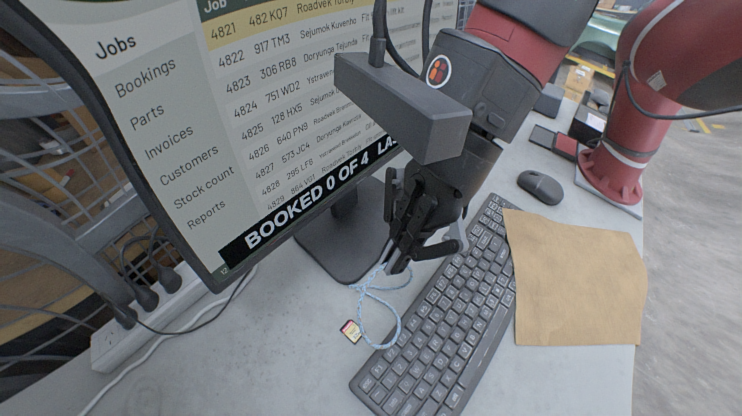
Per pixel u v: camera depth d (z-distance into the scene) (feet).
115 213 1.076
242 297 1.341
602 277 1.284
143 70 0.475
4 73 2.117
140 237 1.119
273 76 0.758
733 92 0.807
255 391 1.026
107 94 0.431
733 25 0.786
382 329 1.218
